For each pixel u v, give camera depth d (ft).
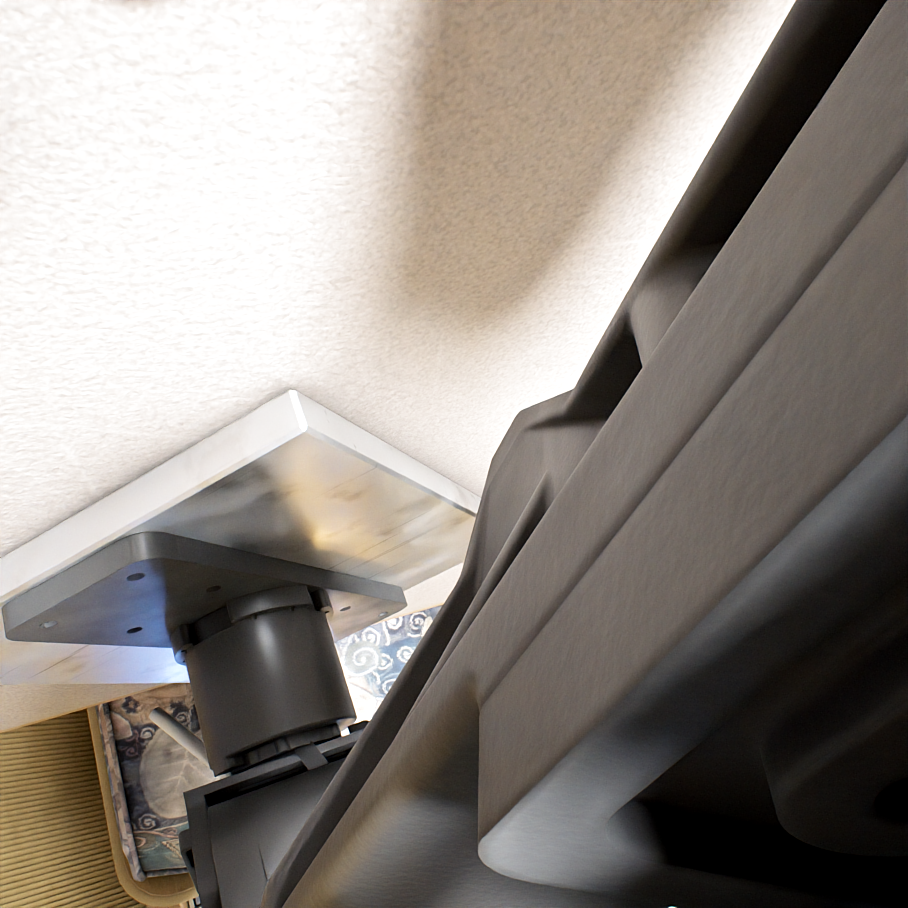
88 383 0.683
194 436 0.819
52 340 0.620
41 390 0.669
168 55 0.450
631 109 0.622
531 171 0.644
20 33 0.412
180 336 0.671
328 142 0.545
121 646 1.151
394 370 0.844
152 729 2.691
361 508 1.008
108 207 0.528
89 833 5.775
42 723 5.883
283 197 0.574
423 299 0.748
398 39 0.494
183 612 1.020
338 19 0.468
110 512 0.843
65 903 5.378
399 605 1.381
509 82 0.555
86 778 5.979
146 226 0.553
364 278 0.689
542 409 0.322
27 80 0.435
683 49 0.585
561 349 0.938
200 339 0.684
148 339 0.660
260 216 0.583
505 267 0.750
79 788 5.880
